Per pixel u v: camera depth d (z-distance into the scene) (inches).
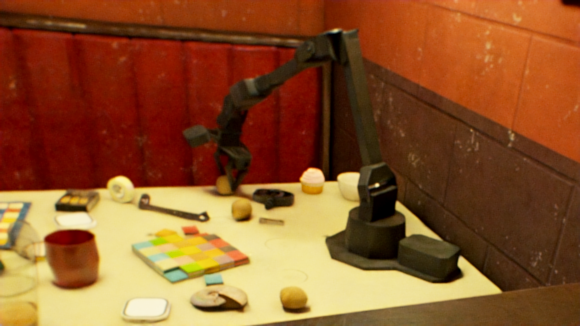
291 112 77.53
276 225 55.51
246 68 72.67
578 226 41.07
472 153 51.51
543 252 44.76
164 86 70.09
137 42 67.16
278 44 73.71
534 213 45.10
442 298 47.05
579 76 39.20
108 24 67.51
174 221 53.82
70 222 50.41
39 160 69.53
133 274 45.03
